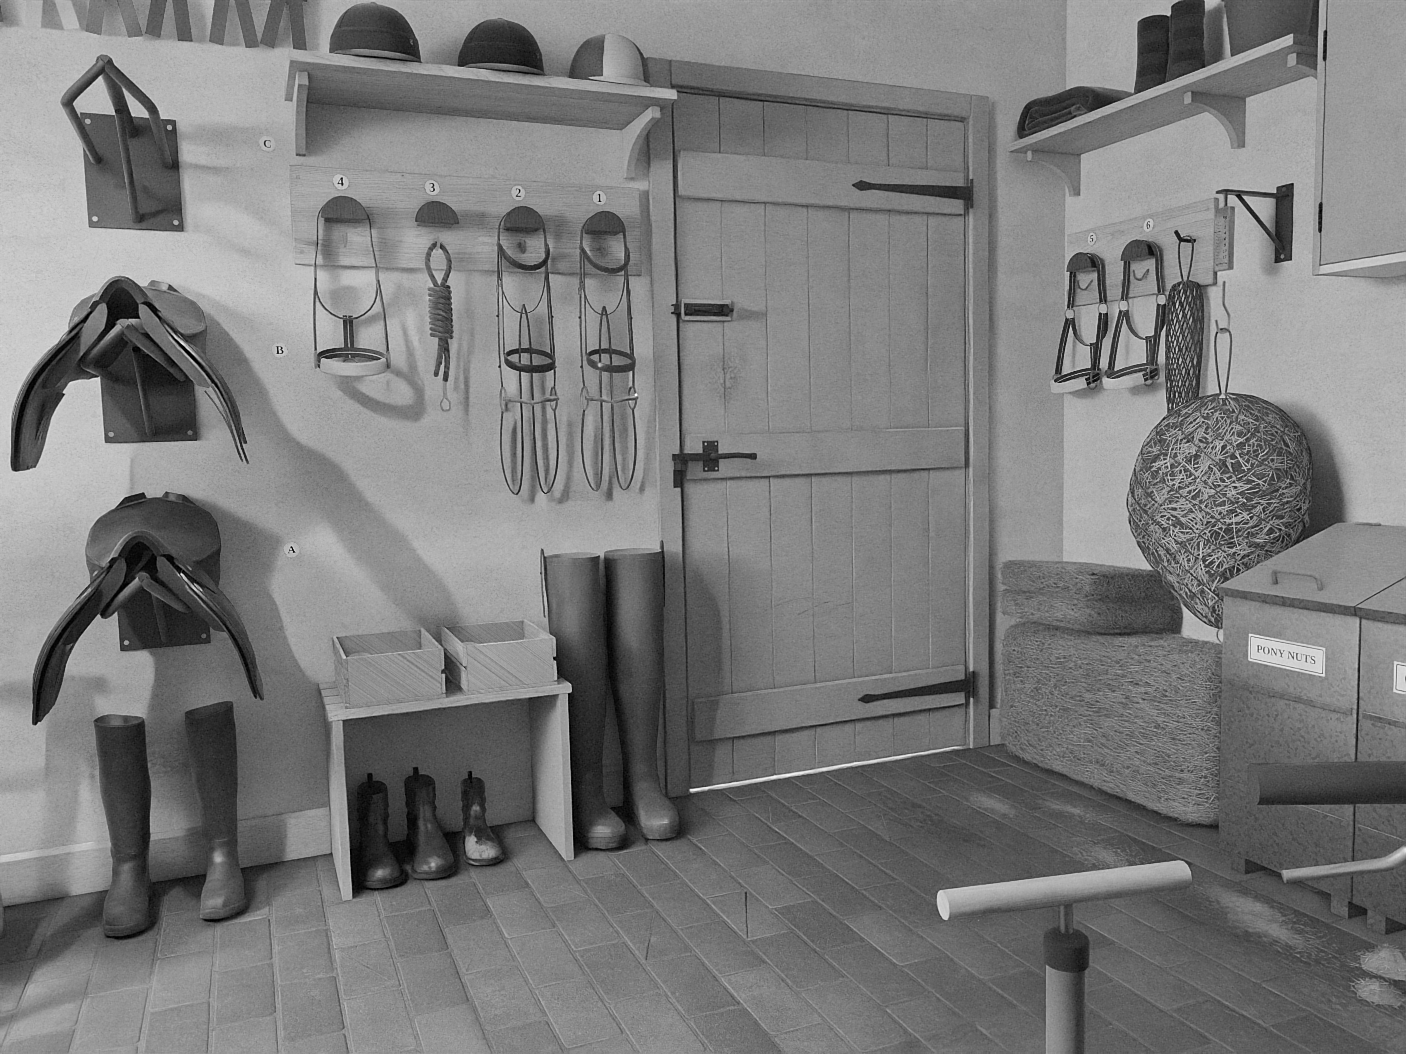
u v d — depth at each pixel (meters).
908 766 3.428
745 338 3.186
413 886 2.604
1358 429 2.699
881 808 3.061
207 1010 2.059
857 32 3.252
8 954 2.306
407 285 2.805
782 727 3.309
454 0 2.797
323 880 2.653
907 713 3.506
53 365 2.059
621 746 3.016
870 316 3.343
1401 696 2.155
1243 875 2.549
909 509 3.451
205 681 2.690
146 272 2.573
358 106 2.717
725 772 3.268
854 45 3.251
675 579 3.138
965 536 3.549
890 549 3.434
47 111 2.472
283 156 2.669
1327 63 2.462
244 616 2.714
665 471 3.101
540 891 2.558
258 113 2.640
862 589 3.405
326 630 2.792
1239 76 2.749
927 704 3.510
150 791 2.540
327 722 2.681
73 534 2.555
